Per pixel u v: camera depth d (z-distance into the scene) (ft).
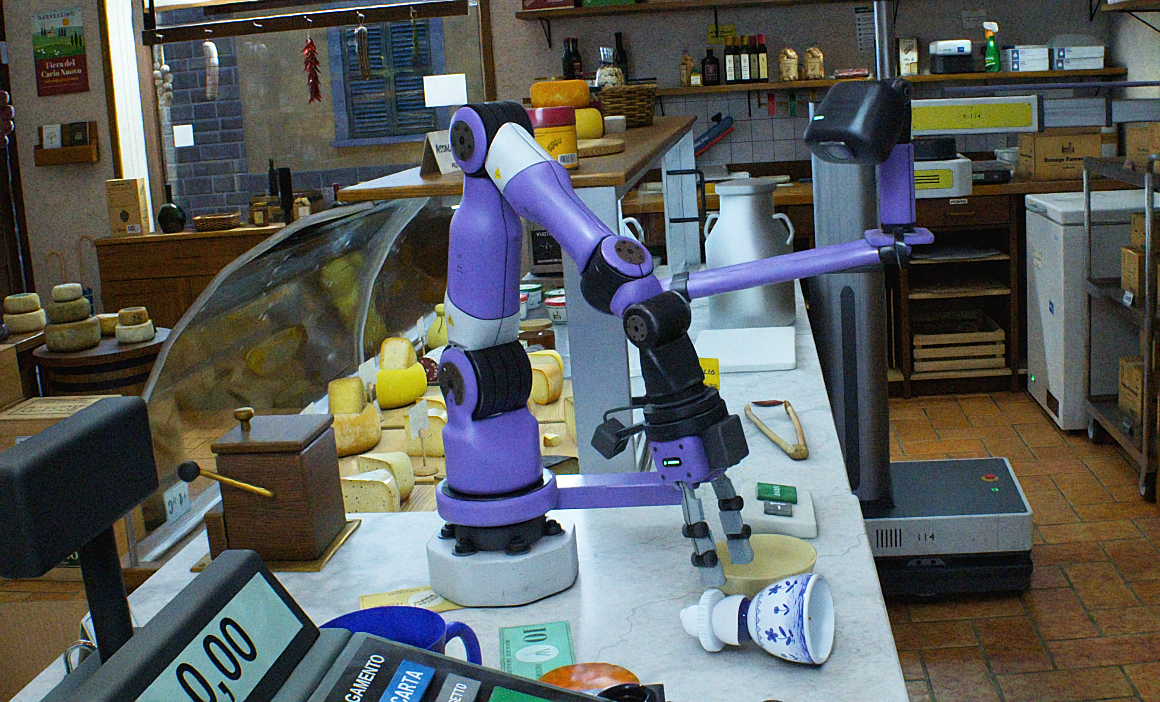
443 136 5.098
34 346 13.731
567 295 4.571
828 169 10.163
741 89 17.636
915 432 15.470
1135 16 15.339
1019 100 10.032
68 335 12.748
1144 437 12.147
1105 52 18.184
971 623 10.009
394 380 7.353
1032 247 15.940
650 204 7.707
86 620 3.282
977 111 10.129
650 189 7.690
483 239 3.591
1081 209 14.285
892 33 10.770
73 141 18.906
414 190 4.500
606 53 18.484
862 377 10.374
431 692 2.131
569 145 4.676
